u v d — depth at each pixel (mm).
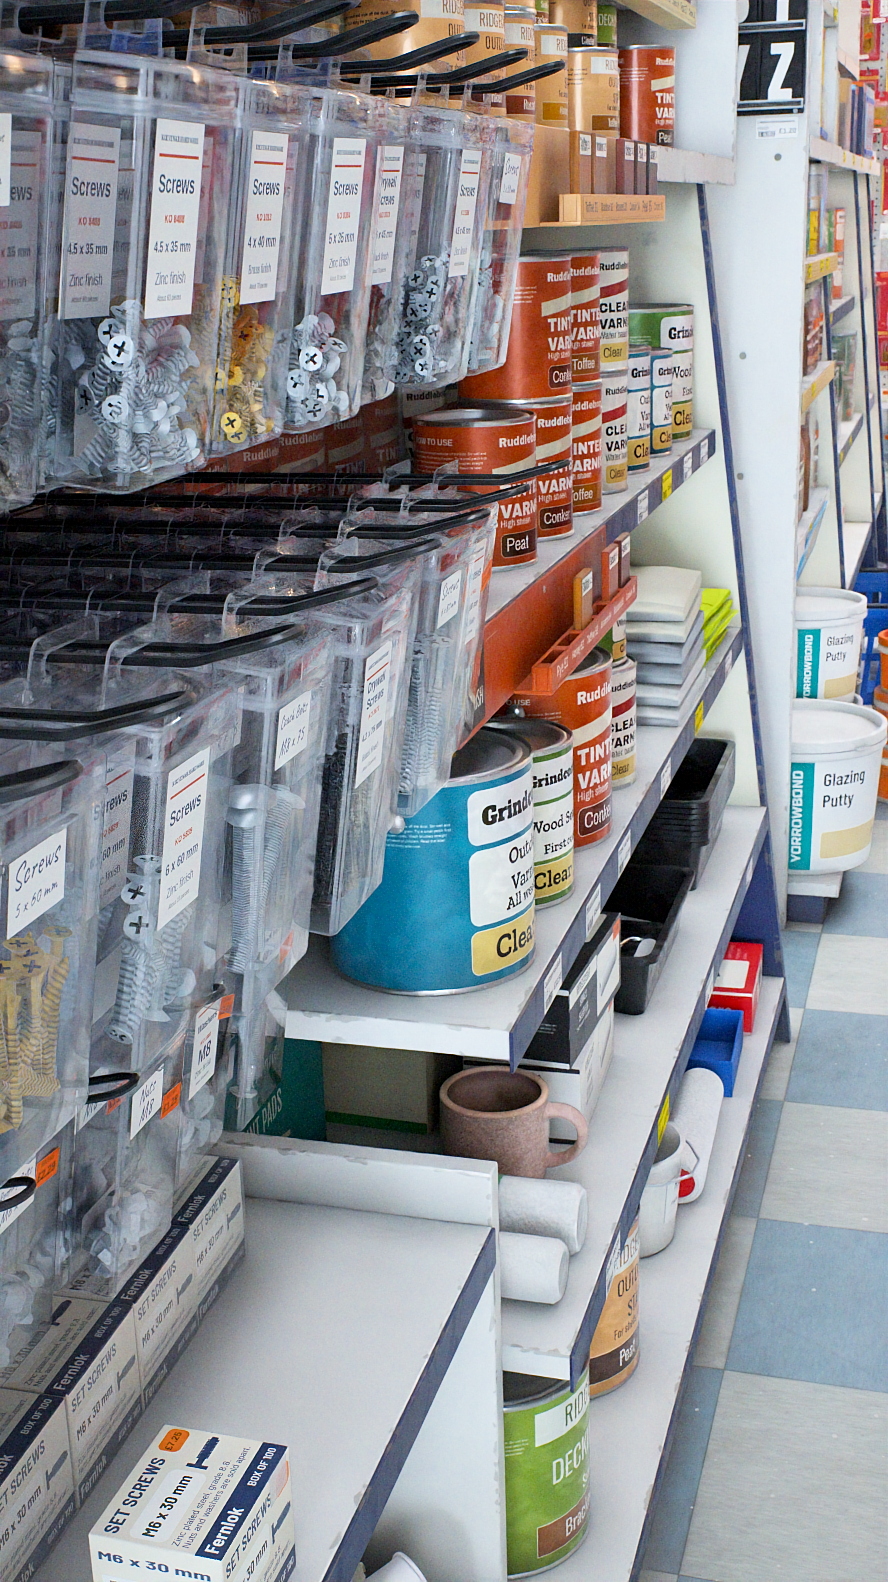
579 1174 1532
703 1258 1854
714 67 2202
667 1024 1810
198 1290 1144
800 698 3238
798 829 2965
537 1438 1394
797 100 2554
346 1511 980
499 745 1345
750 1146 2273
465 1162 1258
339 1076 1615
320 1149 1282
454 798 1245
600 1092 1674
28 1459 926
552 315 1506
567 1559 1445
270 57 740
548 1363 1297
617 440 1802
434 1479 1331
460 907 1269
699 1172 1940
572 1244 1394
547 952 1356
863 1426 1745
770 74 2558
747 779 2456
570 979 1553
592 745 1550
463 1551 1344
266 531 881
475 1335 1283
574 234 2307
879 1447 1715
